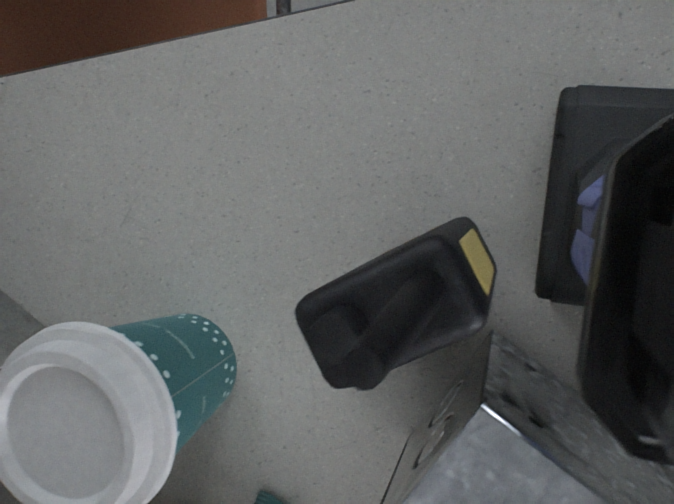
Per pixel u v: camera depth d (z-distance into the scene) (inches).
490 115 11.29
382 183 11.95
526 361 10.98
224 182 12.82
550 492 7.57
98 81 13.33
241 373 13.18
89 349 9.59
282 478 13.19
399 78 11.65
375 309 7.42
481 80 11.27
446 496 7.92
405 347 4.84
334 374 7.66
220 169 12.81
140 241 13.49
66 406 9.71
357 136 11.98
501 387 8.75
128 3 25.85
